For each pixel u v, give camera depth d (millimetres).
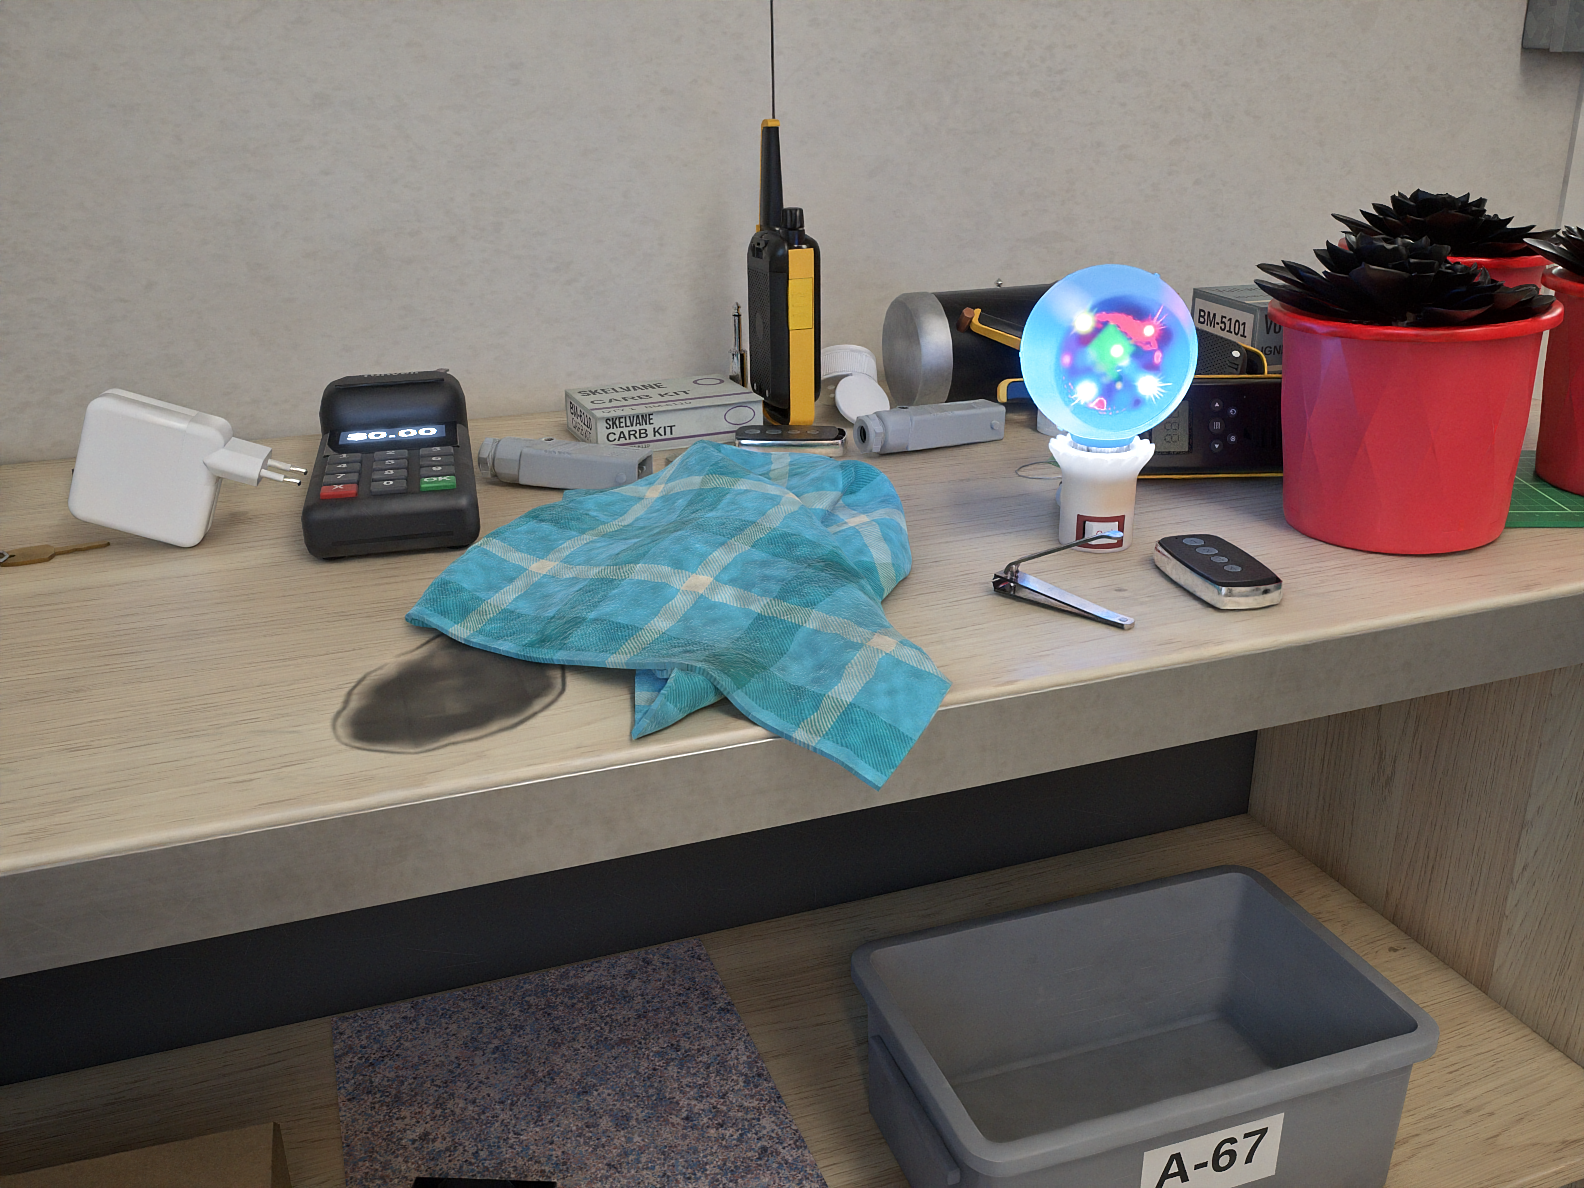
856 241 973
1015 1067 933
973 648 555
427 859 462
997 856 1166
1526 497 720
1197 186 1052
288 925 965
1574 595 612
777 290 836
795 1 903
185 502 669
